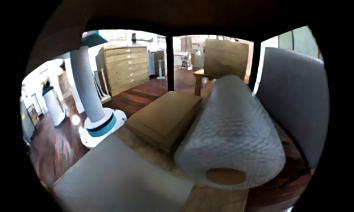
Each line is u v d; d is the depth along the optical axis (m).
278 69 0.249
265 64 0.352
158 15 0.235
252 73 0.358
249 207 0.120
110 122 0.607
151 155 0.264
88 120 0.542
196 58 4.686
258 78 2.599
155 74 2.642
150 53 2.129
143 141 0.315
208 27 0.352
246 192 0.113
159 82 1.911
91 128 0.473
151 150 0.282
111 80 1.227
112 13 0.133
